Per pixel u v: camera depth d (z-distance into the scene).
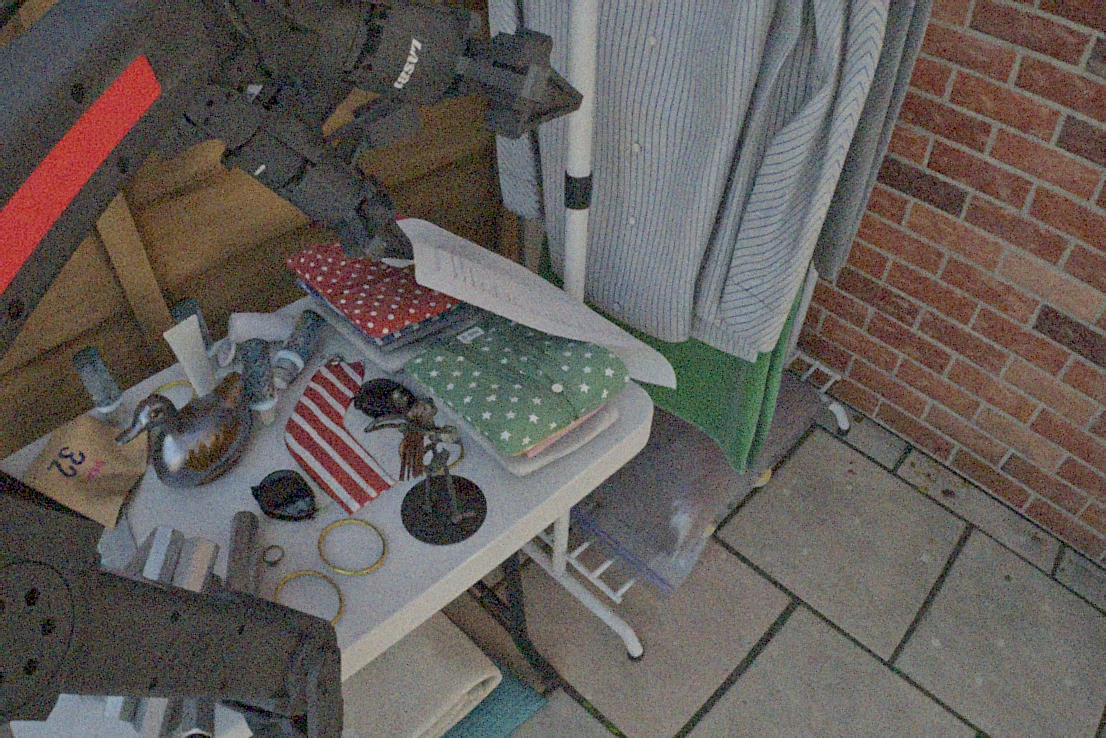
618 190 0.798
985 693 1.102
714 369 0.967
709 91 0.625
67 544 0.173
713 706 1.135
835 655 1.194
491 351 0.661
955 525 1.404
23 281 0.165
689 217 0.713
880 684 1.141
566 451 0.650
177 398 0.711
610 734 1.100
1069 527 1.316
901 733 1.065
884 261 1.424
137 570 0.498
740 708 1.128
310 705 0.380
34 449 0.648
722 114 0.619
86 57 0.170
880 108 0.637
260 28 0.238
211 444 0.593
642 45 0.673
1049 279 1.144
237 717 0.458
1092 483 1.233
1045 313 1.179
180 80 0.211
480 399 0.596
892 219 1.360
